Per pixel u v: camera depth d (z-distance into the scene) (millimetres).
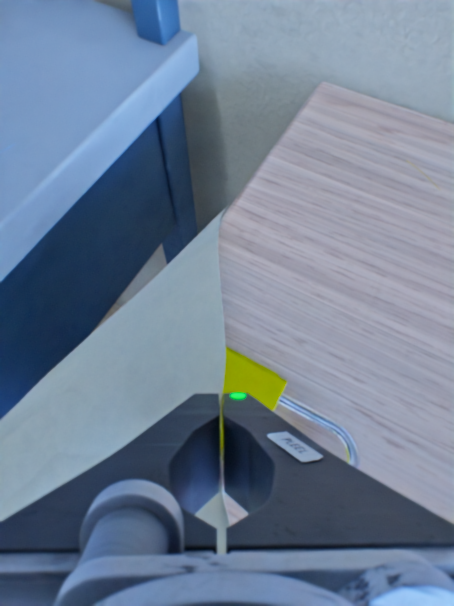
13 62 311
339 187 251
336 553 54
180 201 449
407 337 206
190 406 136
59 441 174
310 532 76
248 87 367
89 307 388
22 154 266
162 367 178
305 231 236
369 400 191
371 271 224
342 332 207
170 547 67
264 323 210
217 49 352
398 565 51
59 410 188
